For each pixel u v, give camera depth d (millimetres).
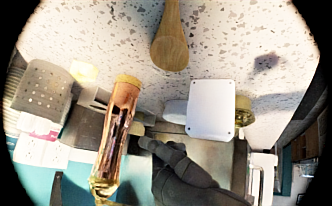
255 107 286
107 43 174
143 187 458
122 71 237
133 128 431
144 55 187
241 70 181
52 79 237
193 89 213
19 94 206
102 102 436
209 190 126
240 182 320
